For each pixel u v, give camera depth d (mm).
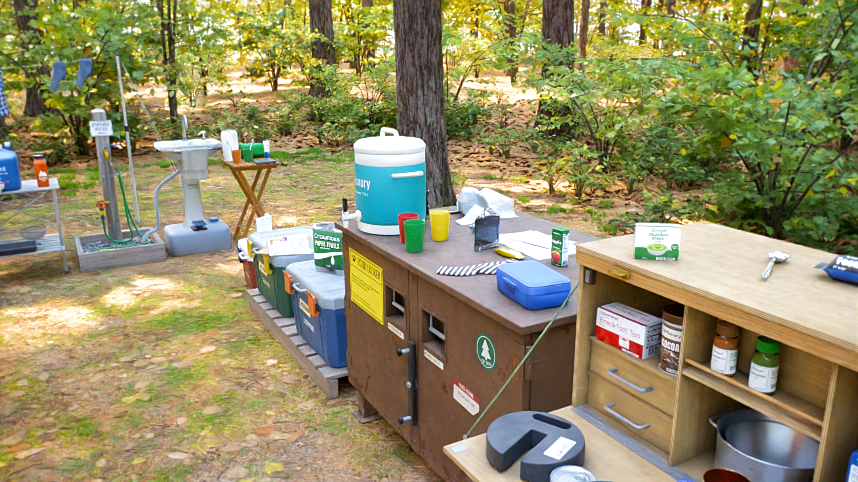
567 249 2155
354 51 21178
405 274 2297
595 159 9554
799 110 4213
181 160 5034
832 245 4659
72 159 9742
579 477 1295
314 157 9940
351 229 2625
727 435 1324
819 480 1105
